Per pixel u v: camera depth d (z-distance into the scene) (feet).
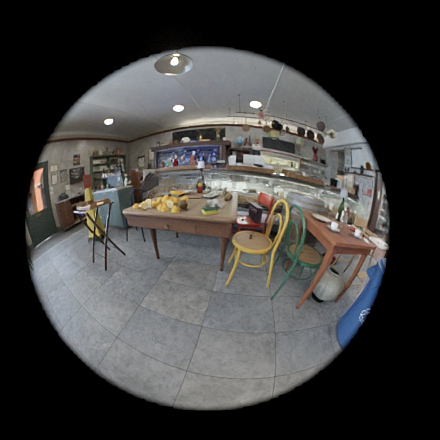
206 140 11.200
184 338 2.329
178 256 5.547
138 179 8.206
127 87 3.623
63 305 1.871
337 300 2.360
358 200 5.402
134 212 3.216
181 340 2.268
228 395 0.896
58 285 2.461
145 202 3.449
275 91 4.512
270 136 10.969
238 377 1.325
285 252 5.091
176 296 3.583
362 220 2.398
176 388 1.043
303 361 1.206
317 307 2.597
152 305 3.159
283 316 2.698
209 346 2.151
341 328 1.324
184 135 13.177
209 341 2.280
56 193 6.147
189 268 4.851
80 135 6.590
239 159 12.827
